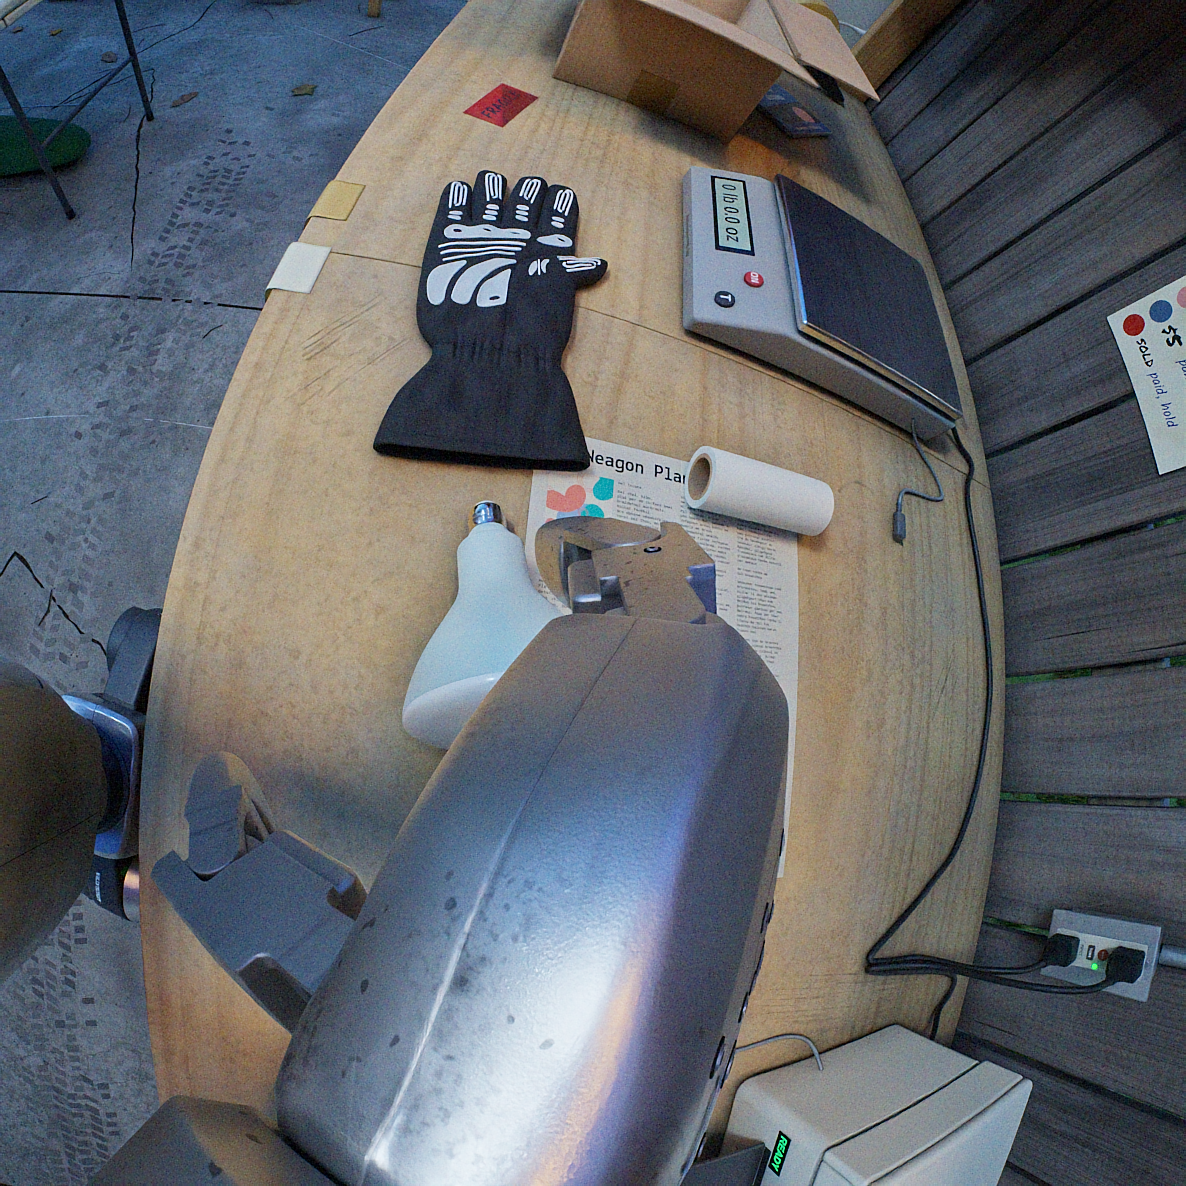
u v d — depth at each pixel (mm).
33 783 178
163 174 1087
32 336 903
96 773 258
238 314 1134
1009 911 414
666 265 428
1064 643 437
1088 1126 224
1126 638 365
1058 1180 216
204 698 260
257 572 283
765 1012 336
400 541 315
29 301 901
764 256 410
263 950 58
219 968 228
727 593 382
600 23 371
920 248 633
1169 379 317
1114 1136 199
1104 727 372
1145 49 243
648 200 441
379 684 297
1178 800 3003
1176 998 214
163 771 243
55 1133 553
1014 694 488
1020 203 474
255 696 271
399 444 305
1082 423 428
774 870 70
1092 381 411
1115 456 388
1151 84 252
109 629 925
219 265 1129
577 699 60
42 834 182
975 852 444
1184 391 303
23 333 891
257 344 301
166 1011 207
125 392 1002
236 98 1206
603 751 52
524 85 429
